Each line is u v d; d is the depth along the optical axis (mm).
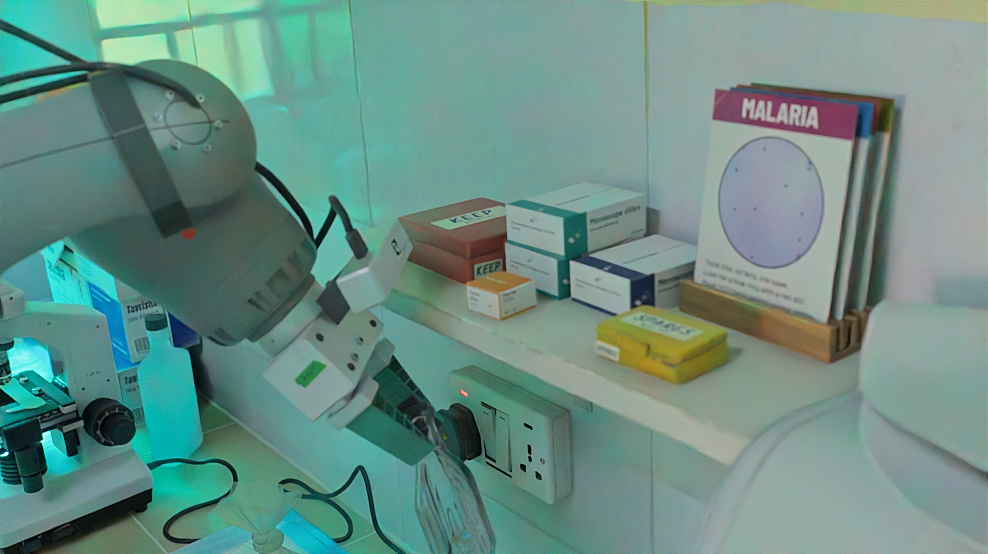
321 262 1244
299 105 1190
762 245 647
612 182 814
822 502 471
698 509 830
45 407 1256
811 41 644
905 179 617
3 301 1194
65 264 1712
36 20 1909
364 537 1270
